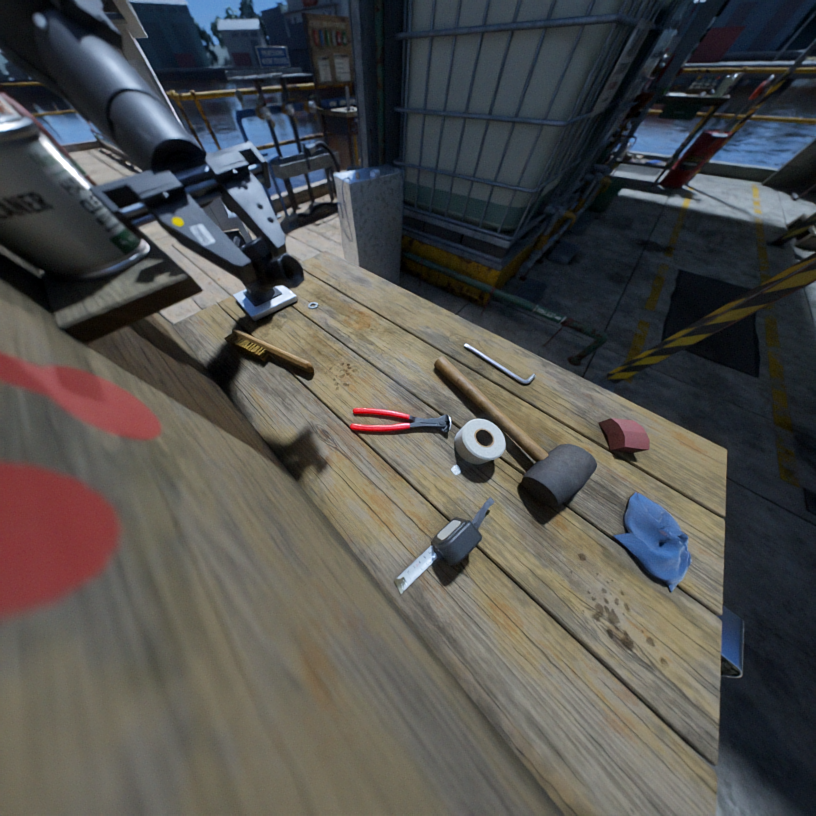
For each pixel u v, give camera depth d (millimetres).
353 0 1031
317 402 410
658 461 341
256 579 115
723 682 742
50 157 143
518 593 259
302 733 76
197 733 57
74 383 120
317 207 3187
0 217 138
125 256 185
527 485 307
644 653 232
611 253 2349
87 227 162
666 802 186
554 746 202
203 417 231
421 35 1067
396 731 110
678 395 1364
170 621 71
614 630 241
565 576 267
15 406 85
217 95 2214
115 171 4548
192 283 187
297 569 151
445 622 247
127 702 52
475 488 324
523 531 293
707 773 193
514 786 156
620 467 337
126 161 5022
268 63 2246
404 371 447
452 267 1750
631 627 243
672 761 196
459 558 231
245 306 549
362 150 1479
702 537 287
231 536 125
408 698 138
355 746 88
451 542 239
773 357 1519
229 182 184
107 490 88
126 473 102
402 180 1353
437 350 478
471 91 1090
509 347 480
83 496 79
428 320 533
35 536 61
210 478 153
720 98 2760
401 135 1481
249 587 107
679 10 1023
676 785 190
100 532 75
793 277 738
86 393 121
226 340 475
